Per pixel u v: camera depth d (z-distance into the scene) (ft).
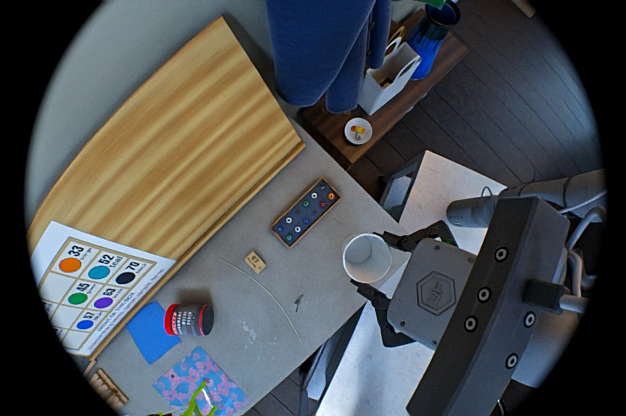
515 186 1.768
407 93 3.370
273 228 2.104
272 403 4.351
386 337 0.869
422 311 0.757
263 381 2.022
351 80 1.951
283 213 2.130
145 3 0.956
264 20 1.624
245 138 1.743
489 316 0.337
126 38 1.021
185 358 2.031
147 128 1.287
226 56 1.324
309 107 3.351
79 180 1.193
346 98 2.149
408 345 2.615
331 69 1.703
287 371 2.029
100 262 1.552
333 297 2.078
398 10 3.140
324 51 1.532
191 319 1.833
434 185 2.746
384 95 2.898
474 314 0.363
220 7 1.287
